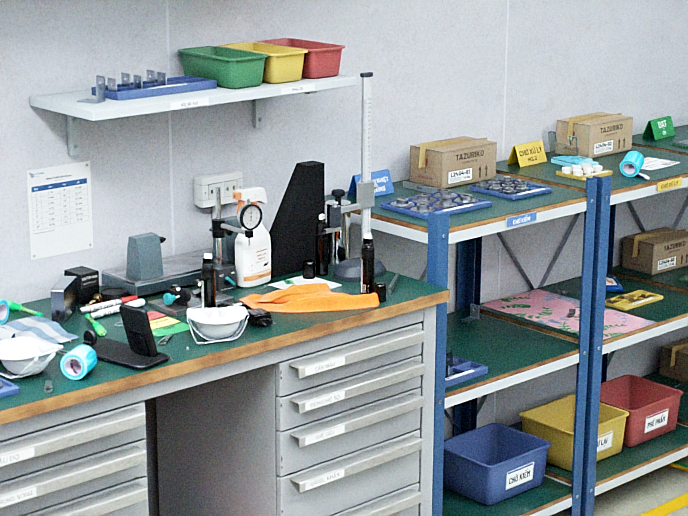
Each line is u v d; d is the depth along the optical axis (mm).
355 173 3881
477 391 3675
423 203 3624
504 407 4489
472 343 3956
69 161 3291
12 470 2721
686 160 4251
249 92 3271
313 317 3182
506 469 3945
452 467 4008
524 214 3652
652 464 4263
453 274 4215
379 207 3680
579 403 3962
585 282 3873
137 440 2910
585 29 4389
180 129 3476
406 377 3333
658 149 4433
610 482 4140
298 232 3495
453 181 3898
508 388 4484
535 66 4272
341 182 3854
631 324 4115
